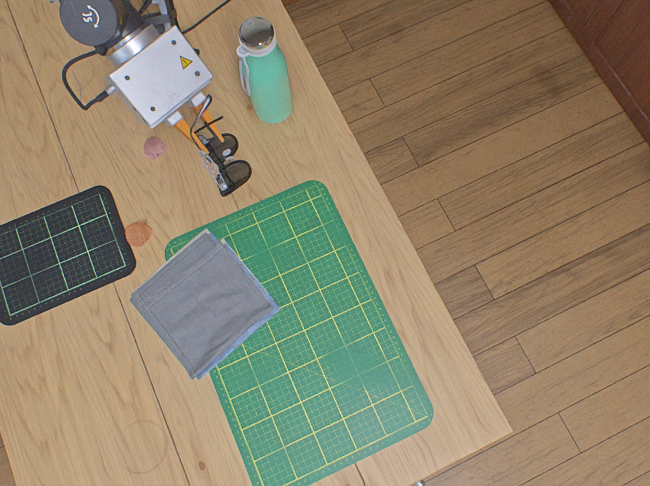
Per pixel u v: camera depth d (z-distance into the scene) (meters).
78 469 0.846
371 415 0.857
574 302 1.660
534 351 1.624
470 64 1.881
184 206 0.956
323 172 0.969
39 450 0.854
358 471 0.840
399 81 1.868
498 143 1.802
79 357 0.891
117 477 0.842
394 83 1.867
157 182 0.969
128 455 0.850
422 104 1.844
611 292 1.666
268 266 0.923
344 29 1.926
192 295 0.899
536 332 1.638
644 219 1.725
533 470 1.538
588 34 1.813
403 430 0.851
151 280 0.916
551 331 1.638
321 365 0.879
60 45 1.046
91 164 0.980
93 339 0.898
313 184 0.961
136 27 0.660
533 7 1.936
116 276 0.923
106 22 0.594
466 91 1.854
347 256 0.925
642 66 1.668
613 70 1.784
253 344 0.889
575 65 1.873
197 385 0.876
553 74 1.865
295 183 0.964
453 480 1.535
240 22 1.053
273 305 0.893
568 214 1.734
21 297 0.916
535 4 1.940
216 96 1.012
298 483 0.833
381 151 1.801
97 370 0.885
